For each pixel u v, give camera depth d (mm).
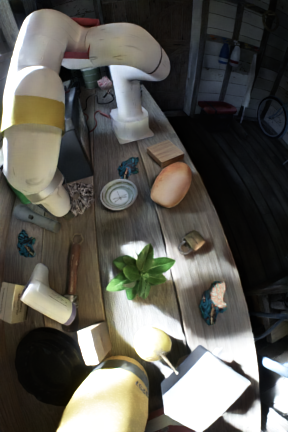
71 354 243
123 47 154
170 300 306
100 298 317
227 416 164
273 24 599
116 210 406
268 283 879
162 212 394
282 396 242
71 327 264
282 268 1068
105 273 340
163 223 381
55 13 87
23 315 284
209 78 1517
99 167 478
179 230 371
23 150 145
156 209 400
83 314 303
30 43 101
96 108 676
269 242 1185
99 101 716
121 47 154
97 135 559
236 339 252
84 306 310
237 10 596
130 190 417
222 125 1943
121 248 362
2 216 383
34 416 173
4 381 193
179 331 276
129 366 210
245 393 186
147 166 464
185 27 994
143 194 421
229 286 305
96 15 710
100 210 409
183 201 404
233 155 1666
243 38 919
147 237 369
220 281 312
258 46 961
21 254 363
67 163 391
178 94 1874
